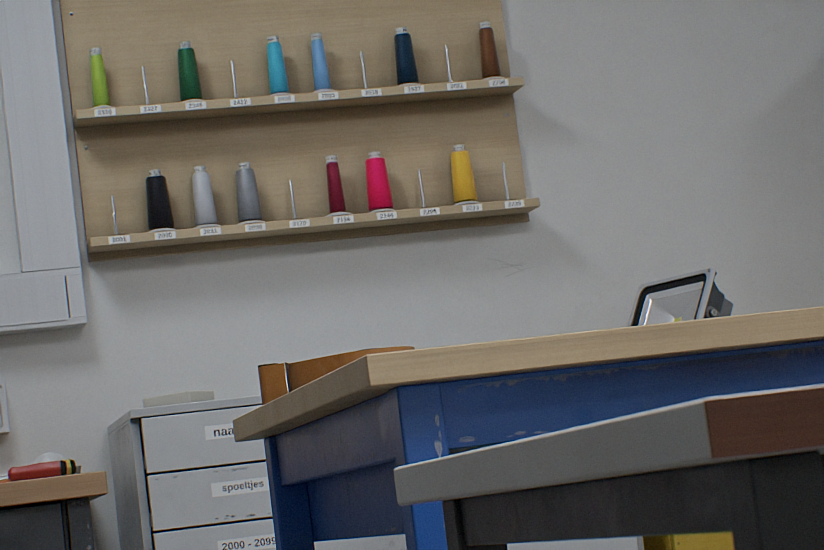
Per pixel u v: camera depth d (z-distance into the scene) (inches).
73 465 150.62
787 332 76.05
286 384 99.67
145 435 147.45
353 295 171.04
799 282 179.72
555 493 57.63
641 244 177.05
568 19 178.25
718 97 180.31
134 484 149.13
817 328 76.32
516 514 61.52
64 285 163.60
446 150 173.80
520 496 60.94
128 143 168.08
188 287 168.17
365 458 81.39
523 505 60.73
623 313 175.90
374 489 86.37
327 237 170.63
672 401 76.33
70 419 164.79
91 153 167.32
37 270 163.40
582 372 75.73
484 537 65.19
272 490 100.75
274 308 169.47
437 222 172.82
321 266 170.77
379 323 171.21
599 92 178.00
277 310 169.51
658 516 49.91
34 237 163.67
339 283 170.92
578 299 175.20
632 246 176.85
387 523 84.63
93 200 166.87
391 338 171.26
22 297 162.78
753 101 180.97
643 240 177.13
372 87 173.11
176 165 168.69
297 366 100.00
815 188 181.17
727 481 44.99
